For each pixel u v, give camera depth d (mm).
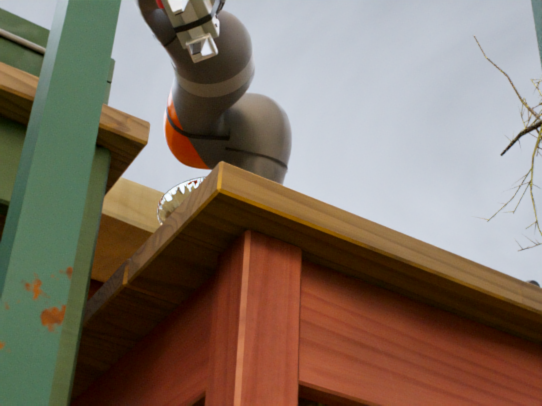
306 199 694
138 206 2833
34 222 216
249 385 624
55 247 215
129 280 761
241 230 693
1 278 210
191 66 1507
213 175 670
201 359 708
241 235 692
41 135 228
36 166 223
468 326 780
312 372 673
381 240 715
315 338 689
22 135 700
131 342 846
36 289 208
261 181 679
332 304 713
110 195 2794
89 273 664
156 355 791
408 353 730
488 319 786
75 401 944
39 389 198
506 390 768
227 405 622
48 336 204
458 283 741
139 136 719
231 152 1698
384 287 751
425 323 755
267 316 659
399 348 728
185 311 767
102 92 244
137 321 813
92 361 880
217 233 698
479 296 756
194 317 746
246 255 676
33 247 213
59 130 231
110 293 787
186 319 759
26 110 694
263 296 665
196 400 696
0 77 677
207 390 657
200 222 687
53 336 205
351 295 727
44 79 245
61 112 234
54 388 610
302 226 686
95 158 712
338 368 687
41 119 230
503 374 775
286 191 687
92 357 873
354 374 692
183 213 699
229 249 703
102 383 889
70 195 224
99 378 902
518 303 765
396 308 746
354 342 707
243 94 1605
